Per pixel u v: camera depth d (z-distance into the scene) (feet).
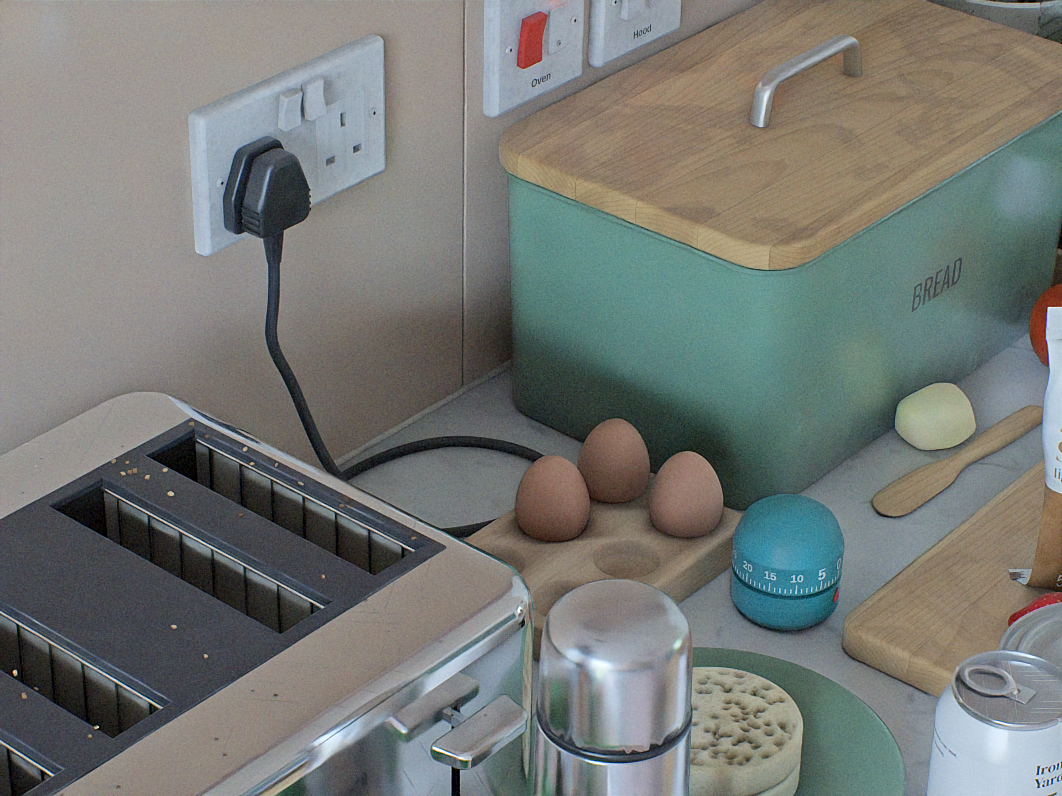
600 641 3.631
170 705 3.786
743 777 4.454
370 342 5.442
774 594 4.985
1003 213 5.665
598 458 5.200
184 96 4.784
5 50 4.424
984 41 5.840
